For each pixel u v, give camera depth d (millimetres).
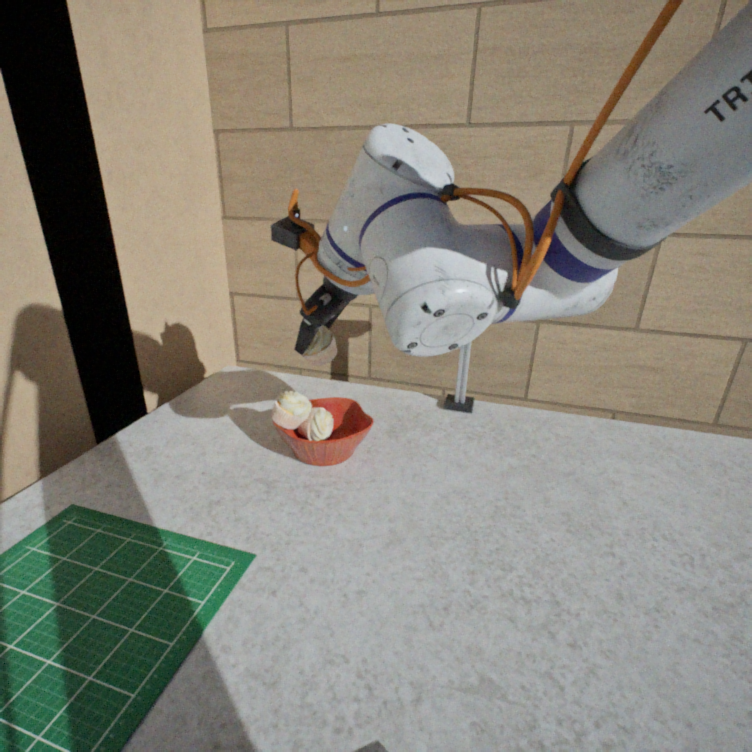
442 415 898
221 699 390
